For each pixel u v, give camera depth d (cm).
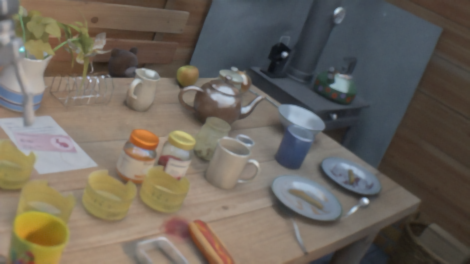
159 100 164.0
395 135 252.3
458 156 224.8
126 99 154.3
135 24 216.7
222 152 124.2
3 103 131.4
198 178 127.3
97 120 140.6
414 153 243.0
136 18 215.8
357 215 129.0
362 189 142.0
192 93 176.7
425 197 234.9
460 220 218.4
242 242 107.0
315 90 238.7
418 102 244.7
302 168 146.9
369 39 266.1
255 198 125.3
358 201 136.3
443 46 237.5
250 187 129.6
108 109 148.4
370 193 138.4
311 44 241.1
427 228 214.1
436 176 232.1
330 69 227.5
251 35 259.9
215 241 100.1
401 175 246.8
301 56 243.7
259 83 241.2
